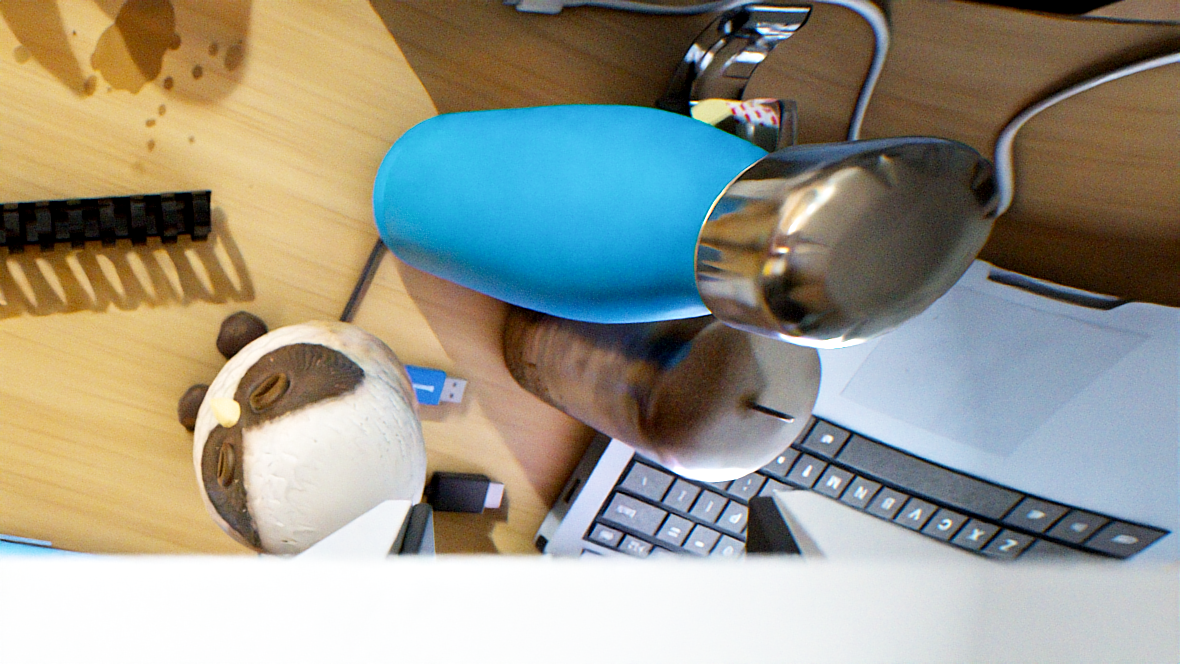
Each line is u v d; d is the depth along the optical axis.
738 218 0.212
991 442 0.511
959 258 0.200
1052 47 0.454
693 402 0.352
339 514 0.341
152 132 0.423
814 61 0.442
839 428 0.497
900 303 0.202
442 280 0.463
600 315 0.286
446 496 0.498
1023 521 0.530
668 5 0.423
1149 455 0.522
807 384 0.356
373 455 0.337
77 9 0.401
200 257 0.446
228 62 0.414
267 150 0.431
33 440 0.473
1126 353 0.497
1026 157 0.471
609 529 0.507
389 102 0.428
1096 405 0.508
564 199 0.272
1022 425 0.509
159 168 0.429
